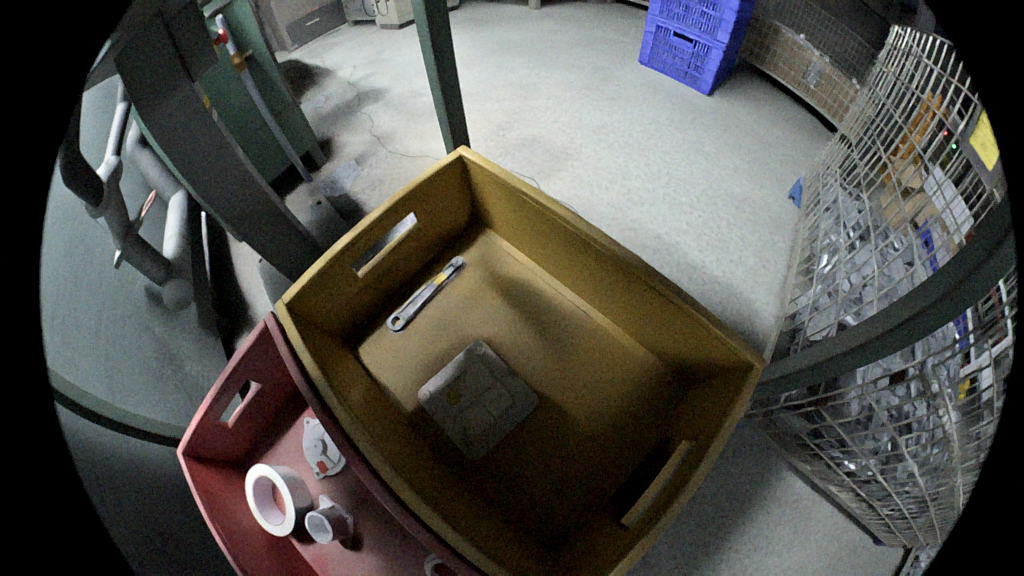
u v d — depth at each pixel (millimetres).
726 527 439
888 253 459
